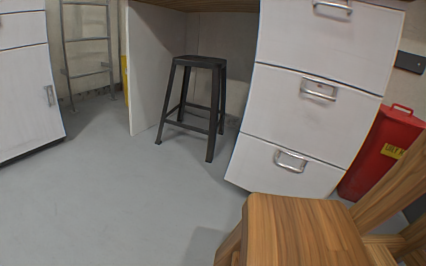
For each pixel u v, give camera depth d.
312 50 0.284
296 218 0.197
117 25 1.542
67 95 1.384
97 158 0.793
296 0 0.269
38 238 0.384
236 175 0.545
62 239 0.400
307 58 0.299
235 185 0.613
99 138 0.959
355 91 0.220
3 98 0.571
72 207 0.523
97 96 1.622
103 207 0.537
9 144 0.630
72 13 1.183
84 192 0.595
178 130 1.045
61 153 0.812
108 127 1.079
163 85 1.065
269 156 0.440
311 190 0.346
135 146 0.893
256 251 0.167
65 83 1.339
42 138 0.758
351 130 0.242
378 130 0.266
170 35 0.975
